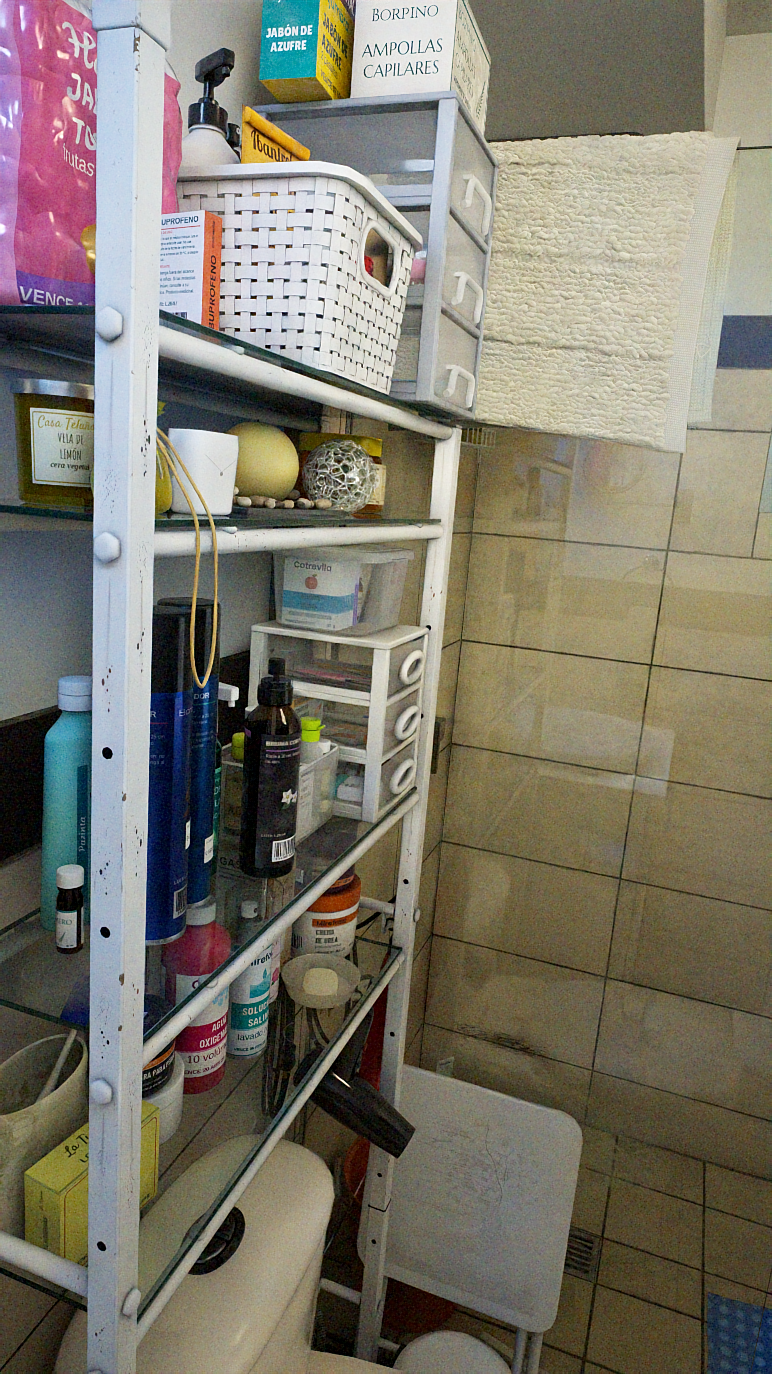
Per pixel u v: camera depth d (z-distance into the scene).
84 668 0.794
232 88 0.880
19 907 0.745
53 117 0.512
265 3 0.786
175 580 0.911
